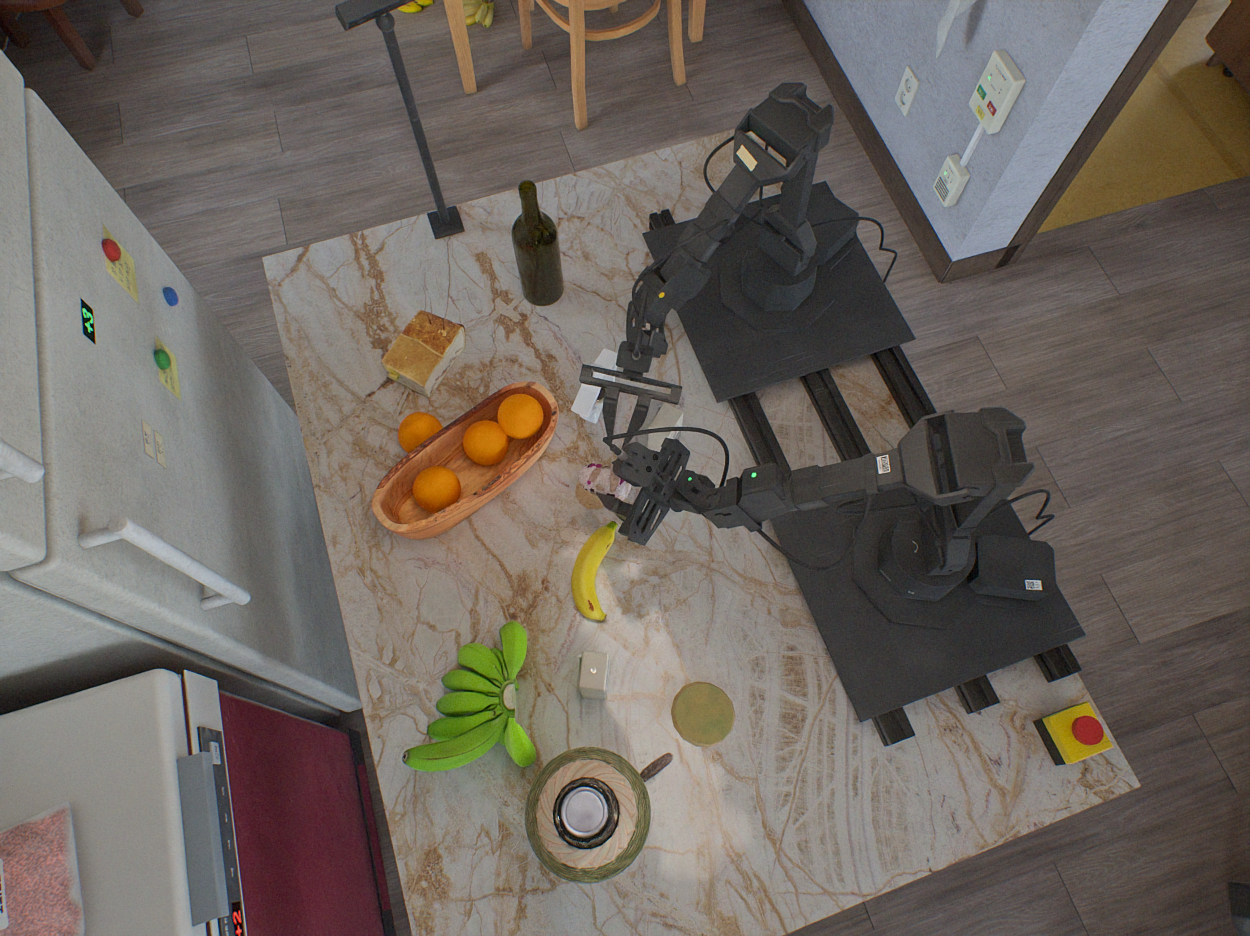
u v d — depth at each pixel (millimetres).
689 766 1247
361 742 1954
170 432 1311
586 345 1535
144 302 1360
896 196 2618
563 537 1388
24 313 992
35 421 948
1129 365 2414
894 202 2639
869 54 2550
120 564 1042
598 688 1188
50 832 1026
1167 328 2465
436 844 1204
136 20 2950
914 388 1458
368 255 1613
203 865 1045
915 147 2450
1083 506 2241
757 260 1456
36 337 1006
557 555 1376
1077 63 1815
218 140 2734
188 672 1196
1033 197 2254
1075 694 1291
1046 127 1988
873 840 1208
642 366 1135
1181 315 2483
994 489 909
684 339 1541
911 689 1248
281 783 1424
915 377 1466
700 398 1493
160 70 2856
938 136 2325
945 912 1858
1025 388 2383
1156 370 2408
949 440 931
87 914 1012
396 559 1372
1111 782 1241
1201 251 2575
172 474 1273
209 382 1554
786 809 1224
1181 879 1887
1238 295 2512
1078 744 1211
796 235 1355
